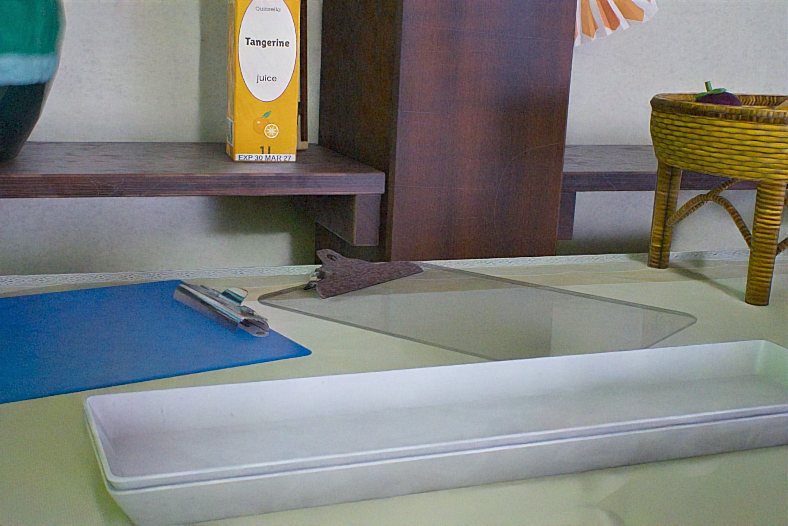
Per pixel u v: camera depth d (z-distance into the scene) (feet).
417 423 2.042
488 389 2.184
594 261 3.748
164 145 4.206
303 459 1.677
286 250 4.621
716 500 1.864
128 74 4.221
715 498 1.872
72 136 4.200
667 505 1.835
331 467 1.700
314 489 1.720
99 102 4.206
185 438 1.916
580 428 1.867
